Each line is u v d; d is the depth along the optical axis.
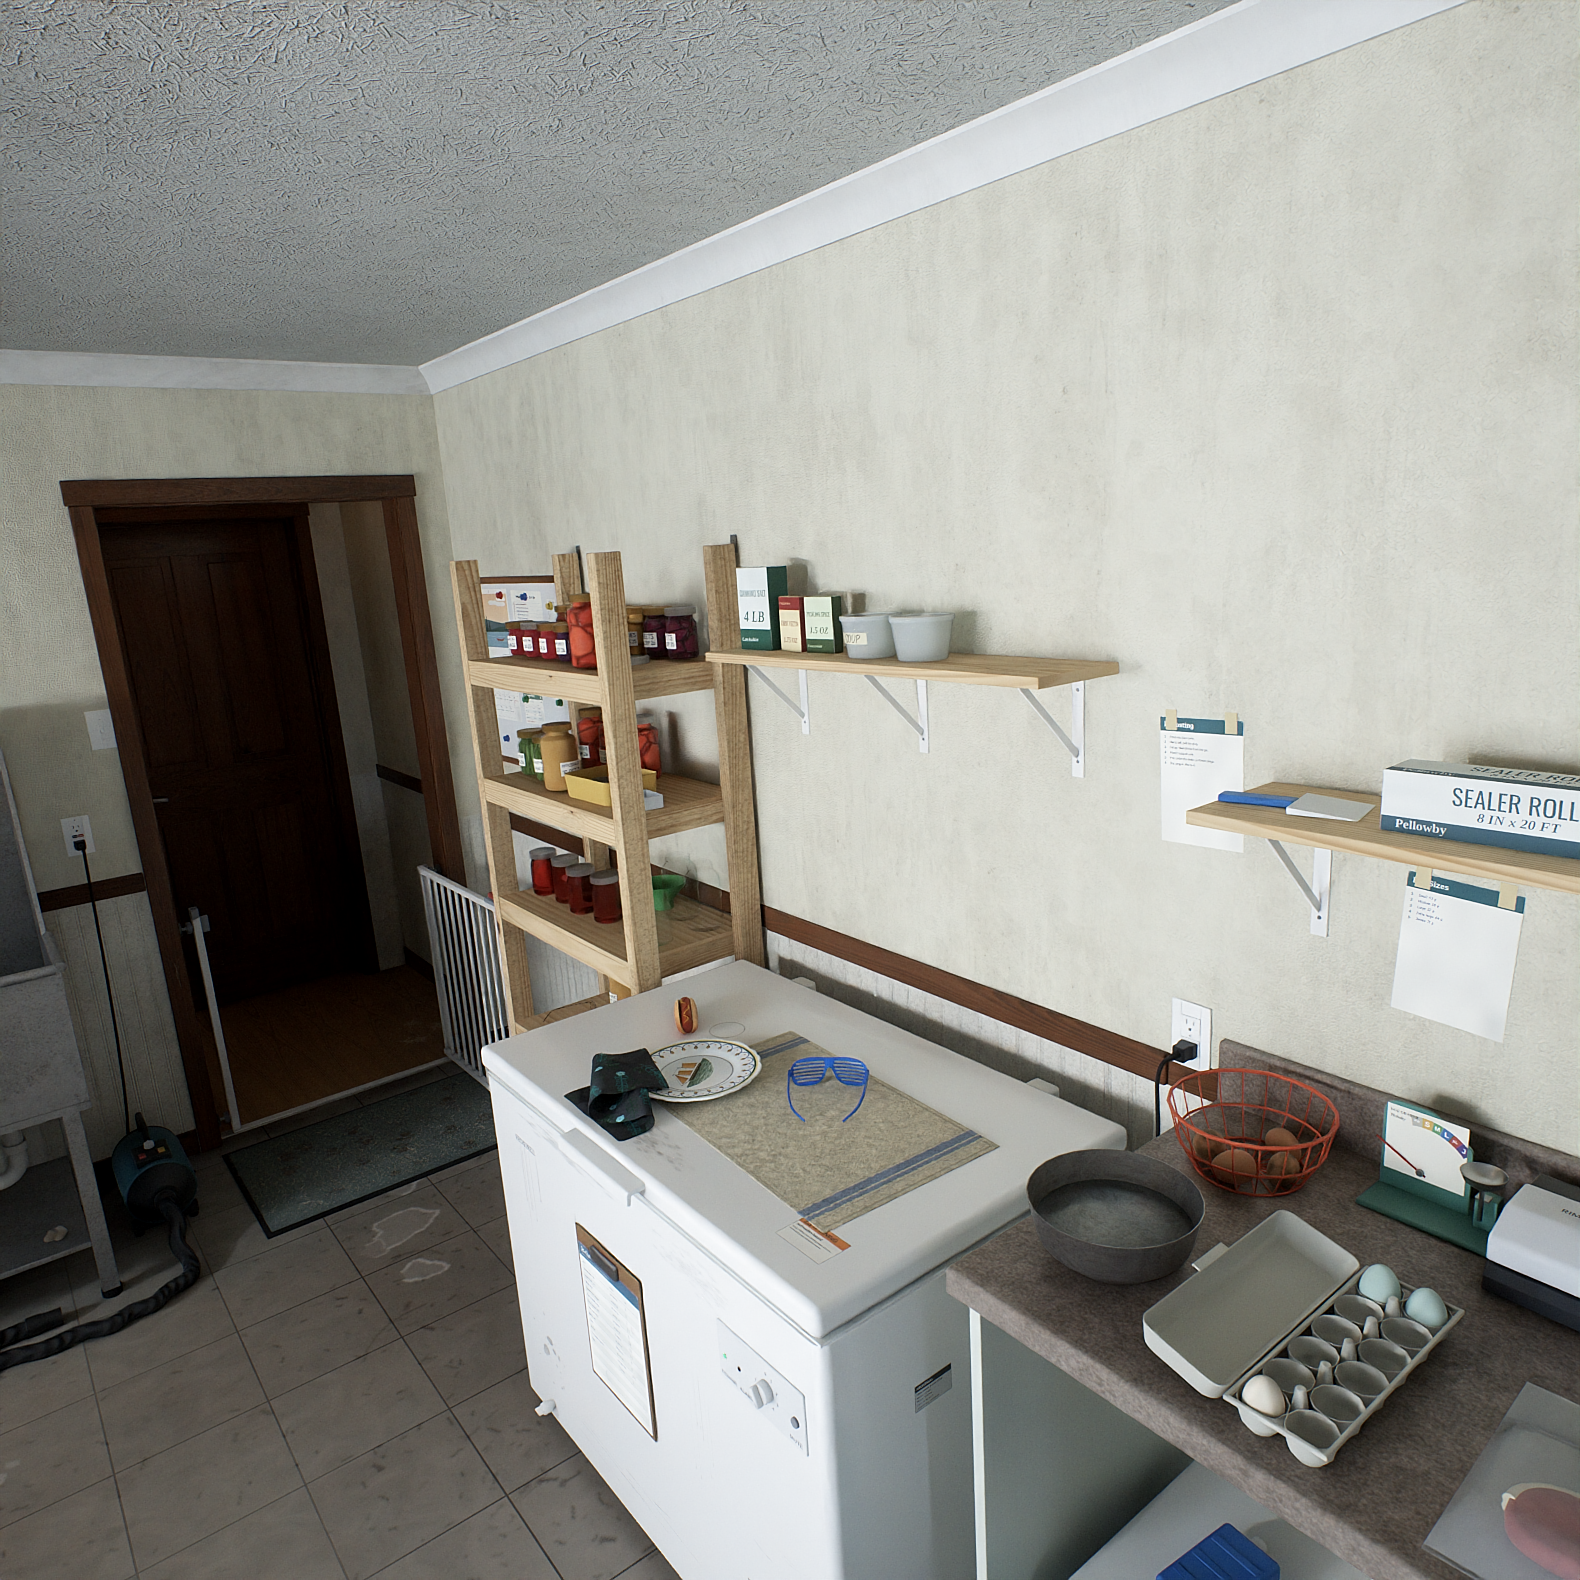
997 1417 1.486
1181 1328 1.241
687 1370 1.786
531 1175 2.189
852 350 2.120
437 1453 2.338
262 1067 4.205
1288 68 1.403
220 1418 2.473
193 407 3.299
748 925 2.702
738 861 2.654
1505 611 1.336
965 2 1.341
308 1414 2.469
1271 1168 1.525
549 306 2.859
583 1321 2.117
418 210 2.006
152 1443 2.414
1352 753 1.514
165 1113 3.538
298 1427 2.433
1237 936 1.708
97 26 1.267
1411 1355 1.187
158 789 4.530
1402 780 1.311
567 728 2.758
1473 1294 1.304
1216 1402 1.170
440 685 3.881
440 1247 3.037
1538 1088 1.409
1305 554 1.512
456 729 3.940
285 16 1.271
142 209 1.906
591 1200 1.969
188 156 1.678
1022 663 1.838
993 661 1.890
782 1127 1.881
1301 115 1.409
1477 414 1.319
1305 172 1.418
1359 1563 1.012
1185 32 1.446
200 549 4.495
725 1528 1.788
